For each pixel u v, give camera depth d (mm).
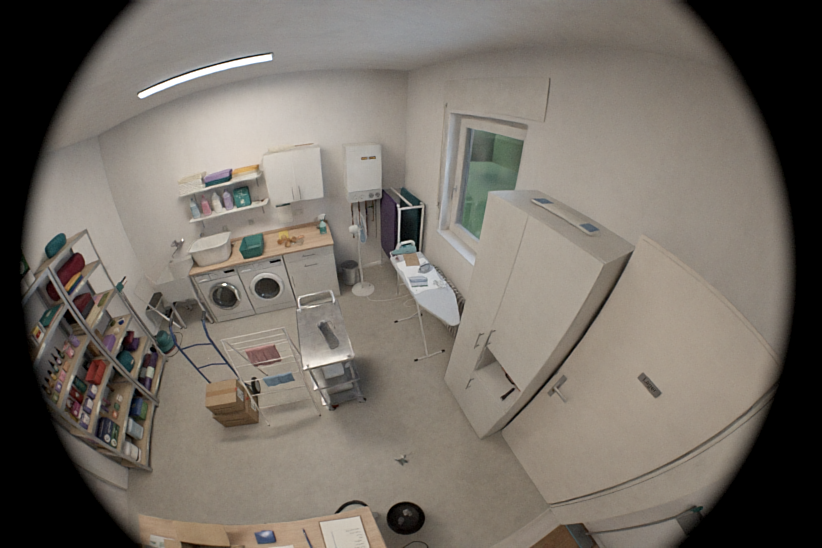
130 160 1646
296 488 1458
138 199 1950
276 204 2681
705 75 287
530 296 1155
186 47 617
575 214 1132
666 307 655
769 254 243
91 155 1139
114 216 1765
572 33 671
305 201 3096
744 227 352
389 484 1594
